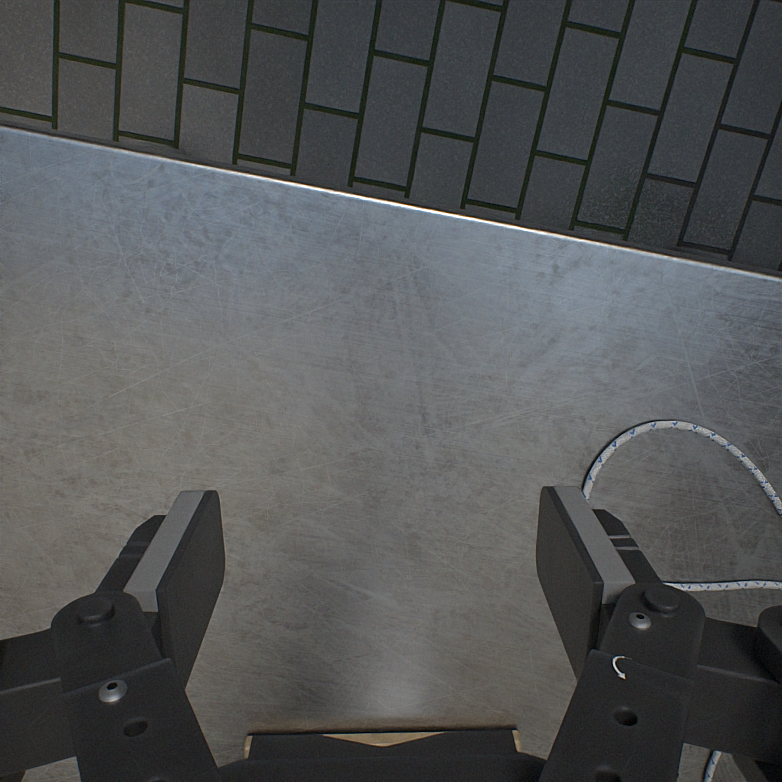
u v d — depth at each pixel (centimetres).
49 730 9.7
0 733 9.4
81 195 35.6
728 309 38.6
